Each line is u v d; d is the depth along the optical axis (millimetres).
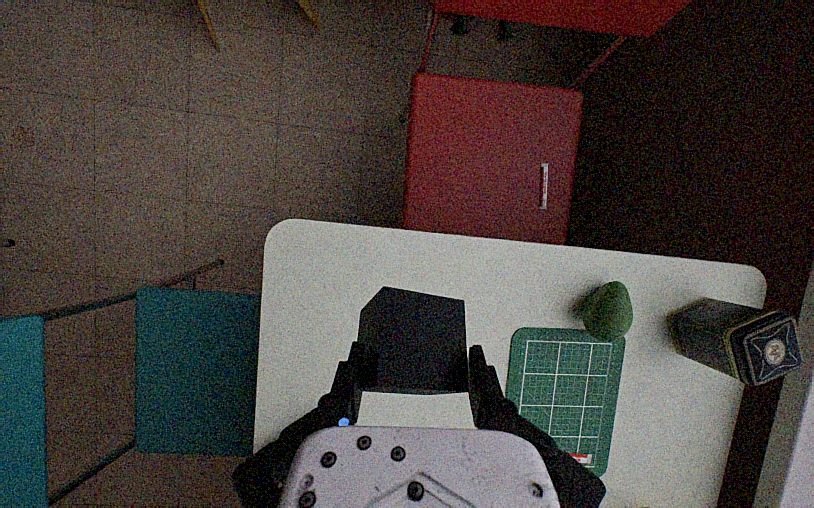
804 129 551
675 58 822
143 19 1018
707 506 513
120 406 1160
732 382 489
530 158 689
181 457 1200
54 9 996
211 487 1223
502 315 448
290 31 1054
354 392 167
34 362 482
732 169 661
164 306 669
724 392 490
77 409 1149
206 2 1025
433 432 128
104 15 1008
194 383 693
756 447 576
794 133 564
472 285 440
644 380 477
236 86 1061
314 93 1082
